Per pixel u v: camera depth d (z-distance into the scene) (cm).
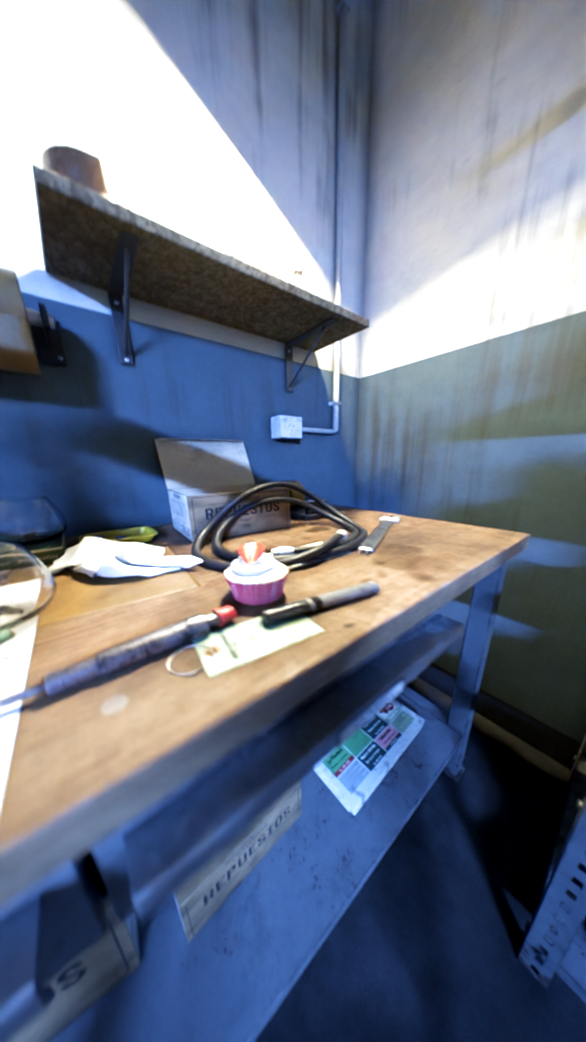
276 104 63.7
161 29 49.8
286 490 61.0
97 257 44.1
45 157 37.2
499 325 66.3
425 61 66.9
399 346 85.6
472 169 64.4
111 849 16.0
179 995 35.2
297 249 74.3
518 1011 41.6
